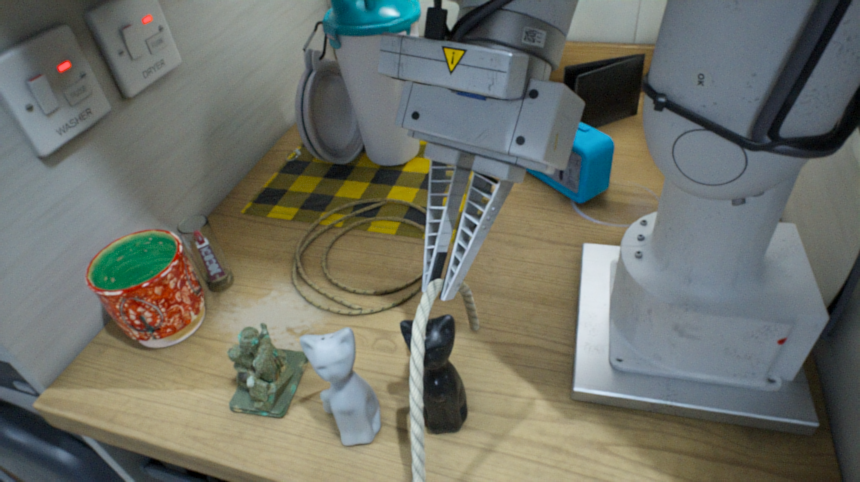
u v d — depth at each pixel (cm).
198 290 53.3
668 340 42.2
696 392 42.8
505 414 44.7
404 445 43.4
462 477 41.1
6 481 99.8
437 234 40.2
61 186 49.6
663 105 24.0
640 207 62.7
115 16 51.6
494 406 45.3
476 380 47.4
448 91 37.7
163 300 49.2
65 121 48.2
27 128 45.1
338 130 73.9
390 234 63.0
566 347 49.1
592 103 73.1
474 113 36.8
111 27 51.3
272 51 77.5
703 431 42.1
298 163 76.0
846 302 40.8
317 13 87.5
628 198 64.1
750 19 20.0
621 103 75.7
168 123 60.9
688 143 24.6
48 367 50.8
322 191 70.4
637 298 42.6
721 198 26.4
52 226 49.3
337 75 72.7
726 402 41.9
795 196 56.4
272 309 55.6
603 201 64.1
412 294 55.2
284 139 81.5
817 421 40.1
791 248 43.2
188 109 63.5
